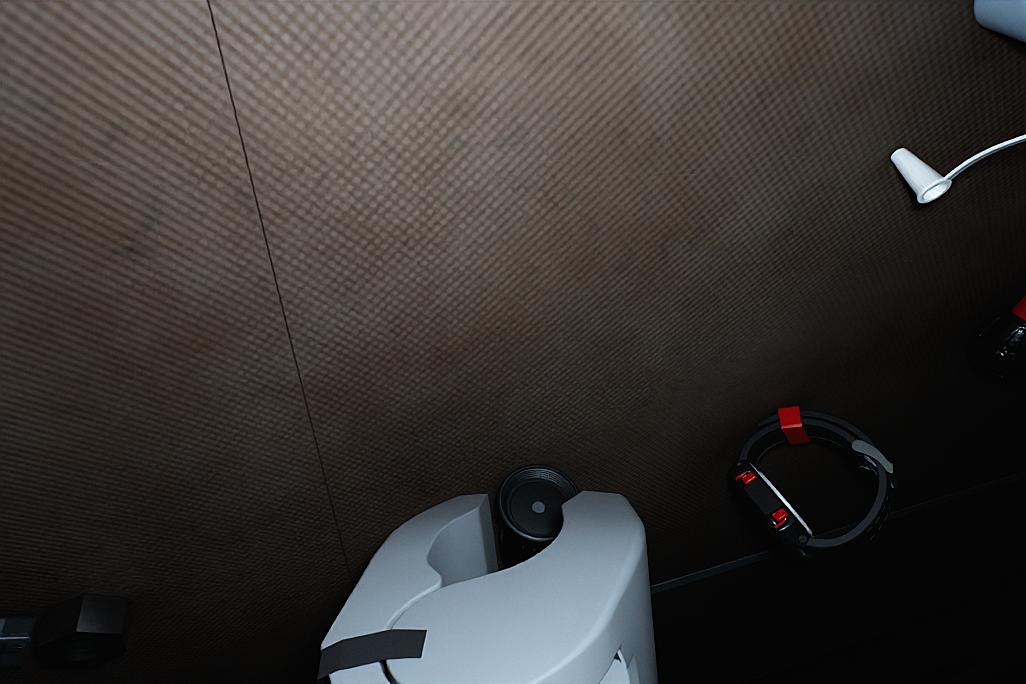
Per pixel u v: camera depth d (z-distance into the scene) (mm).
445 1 132
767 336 260
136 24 118
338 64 134
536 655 117
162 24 119
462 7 134
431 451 242
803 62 171
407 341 197
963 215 244
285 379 193
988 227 255
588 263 198
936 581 764
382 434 226
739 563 459
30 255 142
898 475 437
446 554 182
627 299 216
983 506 576
